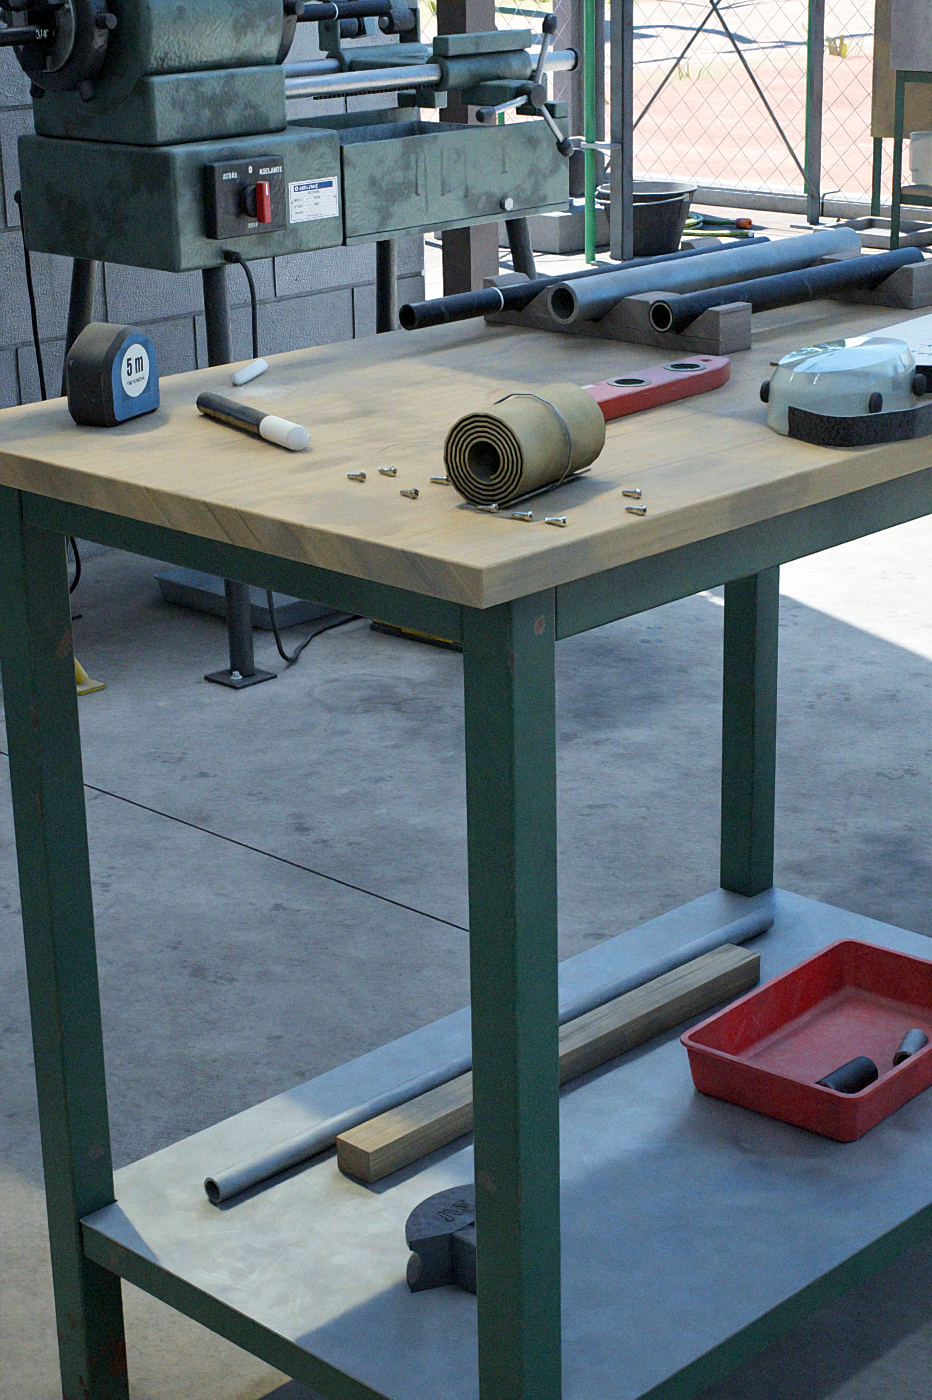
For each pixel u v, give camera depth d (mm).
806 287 2037
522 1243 1547
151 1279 1867
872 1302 2145
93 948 1870
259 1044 2636
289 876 3070
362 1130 1980
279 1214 1918
